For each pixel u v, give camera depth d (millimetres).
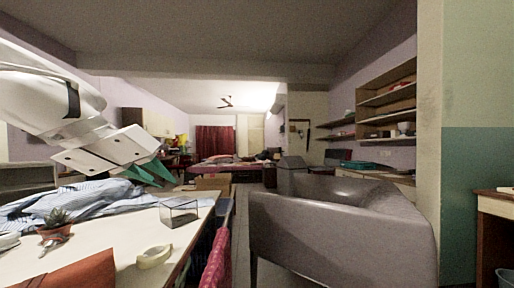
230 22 1753
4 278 258
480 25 742
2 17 1578
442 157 739
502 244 759
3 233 338
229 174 1506
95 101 239
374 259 511
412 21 1425
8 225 379
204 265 911
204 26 1807
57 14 1626
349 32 1925
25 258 305
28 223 393
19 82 166
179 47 2179
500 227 755
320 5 1553
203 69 2450
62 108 190
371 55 1896
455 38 730
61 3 1504
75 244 349
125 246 340
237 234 1356
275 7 1571
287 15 1667
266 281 878
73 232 399
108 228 417
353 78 2222
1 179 1387
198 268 904
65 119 193
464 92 743
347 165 1628
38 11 1588
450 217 752
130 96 3301
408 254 466
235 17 1686
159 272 267
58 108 188
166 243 326
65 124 194
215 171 3201
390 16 1639
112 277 227
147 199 561
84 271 239
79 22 1731
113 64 2311
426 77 789
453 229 756
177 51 2268
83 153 228
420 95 818
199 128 6532
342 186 1067
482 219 744
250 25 1799
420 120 821
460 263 766
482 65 749
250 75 2531
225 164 3655
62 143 206
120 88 3043
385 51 1706
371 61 1898
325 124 2517
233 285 855
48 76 214
